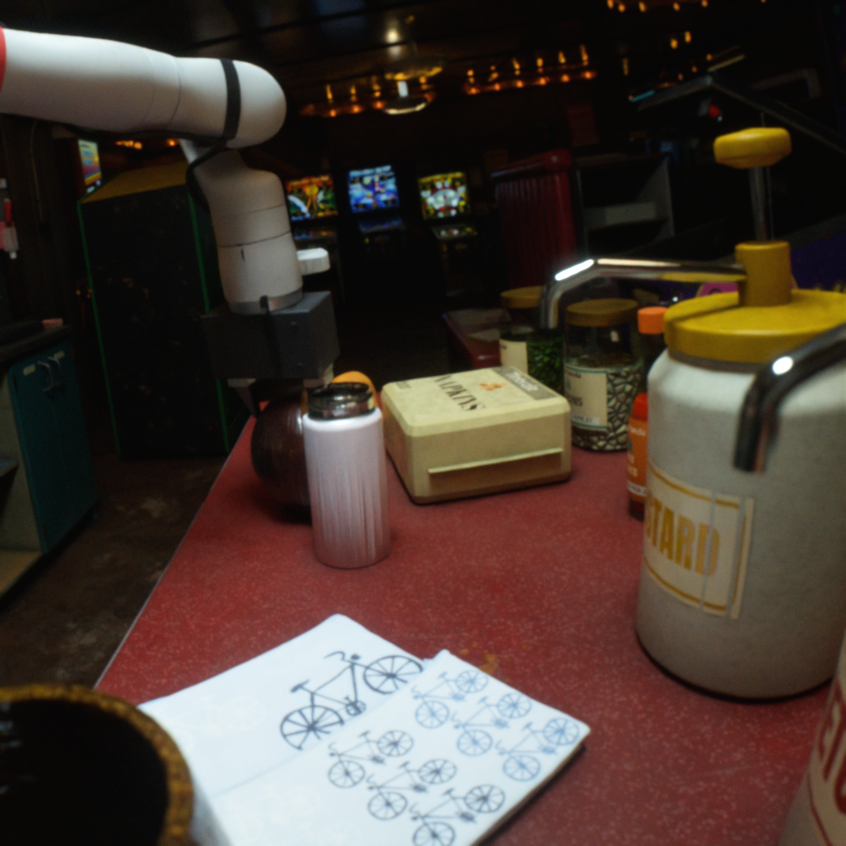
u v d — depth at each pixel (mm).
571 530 452
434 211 8299
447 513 539
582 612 350
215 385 3349
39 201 4085
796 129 1215
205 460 3395
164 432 3473
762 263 249
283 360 579
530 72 7920
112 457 3691
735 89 1263
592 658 306
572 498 502
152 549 2462
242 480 720
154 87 477
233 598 477
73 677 1696
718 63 7625
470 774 240
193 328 3354
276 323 574
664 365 291
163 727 153
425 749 267
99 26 3995
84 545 2586
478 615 383
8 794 182
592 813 205
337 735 291
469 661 340
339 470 480
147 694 375
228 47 5390
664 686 261
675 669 261
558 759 231
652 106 1654
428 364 4486
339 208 8899
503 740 255
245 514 629
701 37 6148
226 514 637
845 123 1523
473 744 260
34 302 3891
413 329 5816
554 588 386
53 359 2577
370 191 8569
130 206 3393
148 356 3454
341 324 6760
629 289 1845
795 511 211
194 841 118
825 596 203
